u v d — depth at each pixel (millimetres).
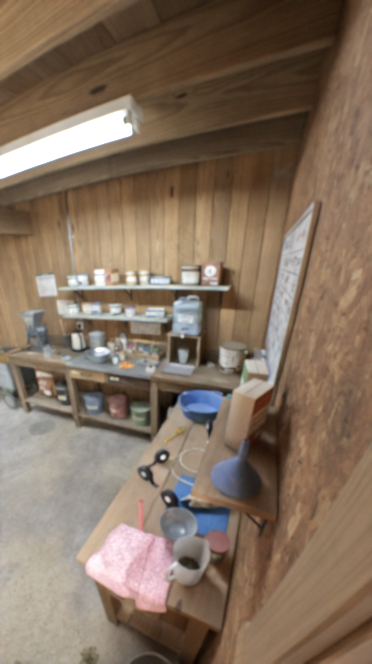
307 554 214
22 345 3601
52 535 1790
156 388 2245
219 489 475
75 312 2685
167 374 2186
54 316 3078
